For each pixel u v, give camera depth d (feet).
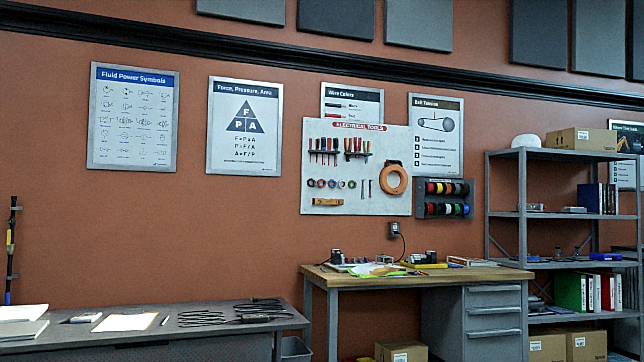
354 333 10.361
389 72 10.838
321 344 10.082
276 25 9.946
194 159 9.321
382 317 10.618
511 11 12.175
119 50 8.933
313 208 10.098
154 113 9.078
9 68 8.305
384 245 10.716
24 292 8.234
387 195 10.742
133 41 8.957
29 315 6.668
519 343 9.511
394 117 10.954
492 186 11.853
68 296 8.460
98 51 8.806
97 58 8.795
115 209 8.784
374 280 8.329
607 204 11.890
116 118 8.840
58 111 8.533
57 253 8.429
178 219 9.166
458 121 11.553
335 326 8.136
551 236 12.445
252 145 9.721
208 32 9.233
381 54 10.905
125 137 8.879
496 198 11.880
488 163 11.753
